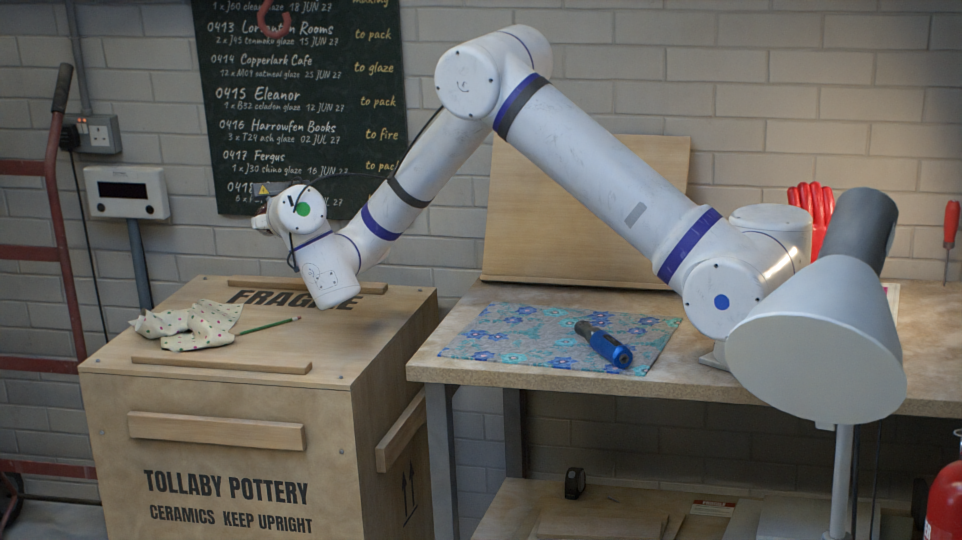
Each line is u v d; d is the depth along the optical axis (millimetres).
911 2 3160
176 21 3551
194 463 3320
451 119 2997
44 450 4216
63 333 4024
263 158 3642
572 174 2755
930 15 3163
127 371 3249
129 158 3742
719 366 2978
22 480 4097
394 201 3136
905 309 3249
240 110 3599
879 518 3356
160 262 3857
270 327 3453
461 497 3973
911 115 3265
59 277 3947
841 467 2035
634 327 3185
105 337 3956
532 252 3443
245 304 3595
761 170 3394
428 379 3049
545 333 3168
